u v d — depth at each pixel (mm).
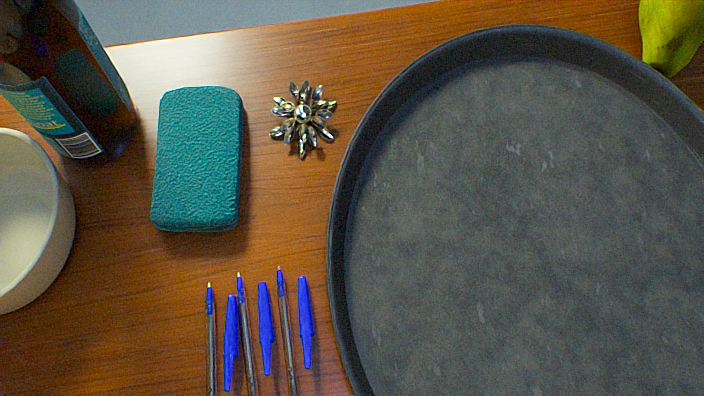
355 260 407
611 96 456
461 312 395
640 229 417
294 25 483
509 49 465
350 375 361
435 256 409
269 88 461
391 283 402
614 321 394
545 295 400
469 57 462
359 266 406
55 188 372
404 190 426
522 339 389
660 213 422
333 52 474
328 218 397
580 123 447
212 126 425
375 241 412
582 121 448
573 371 382
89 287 404
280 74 466
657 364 384
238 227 420
